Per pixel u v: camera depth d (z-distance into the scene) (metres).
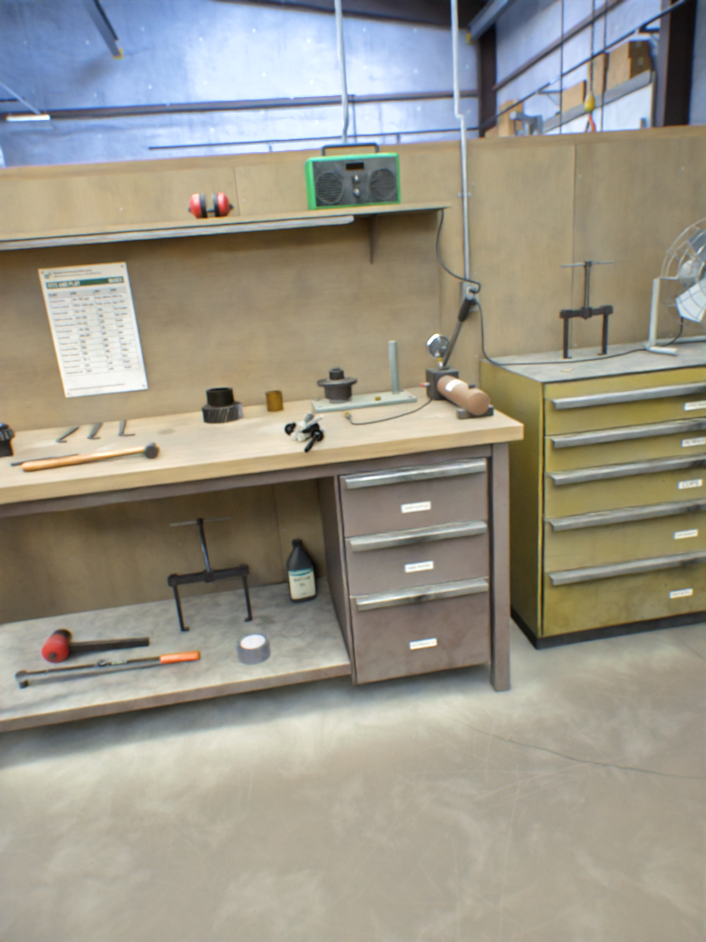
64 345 2.219
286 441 1.847
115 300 2.203
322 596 2.446
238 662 2.075
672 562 2.194
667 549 2.216
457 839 1.588
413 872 1.513
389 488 1.850
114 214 2.150
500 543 1.947
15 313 2.169
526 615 2.337
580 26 7.021
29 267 2.136
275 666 2.037
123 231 1.986
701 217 2.466
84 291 2.180
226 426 2.094
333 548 2.128
